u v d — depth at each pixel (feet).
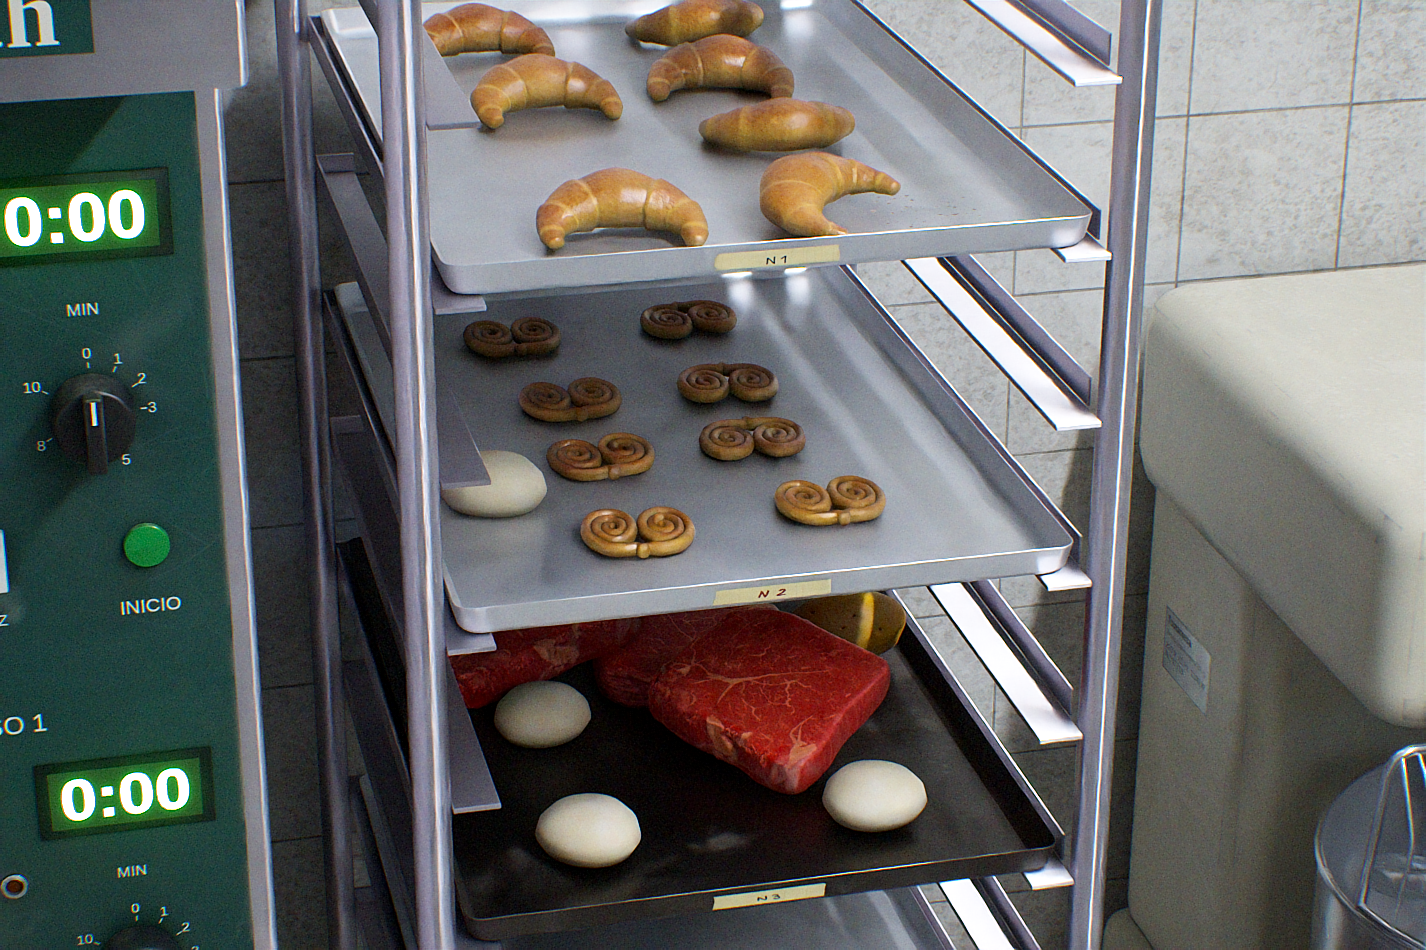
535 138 6.567
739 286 7.806
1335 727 7.965
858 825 6.577
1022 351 6.379
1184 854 8.433
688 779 6.846
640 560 6.242
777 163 5.989
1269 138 8.327
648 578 6.161
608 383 7.063
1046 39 5.983
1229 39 8.177
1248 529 7.598
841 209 6.113
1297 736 7.946
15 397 4.498
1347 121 8.365
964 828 6.644
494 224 6.020
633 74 7.045
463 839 6.595
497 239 5.933
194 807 4.838
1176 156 8.279
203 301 4.509
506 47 7.139
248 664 4.774
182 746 4.796
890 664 7.383
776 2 7.592
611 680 7.125
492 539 6.338
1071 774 9.016
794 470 6.683
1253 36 8.191
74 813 4.790
